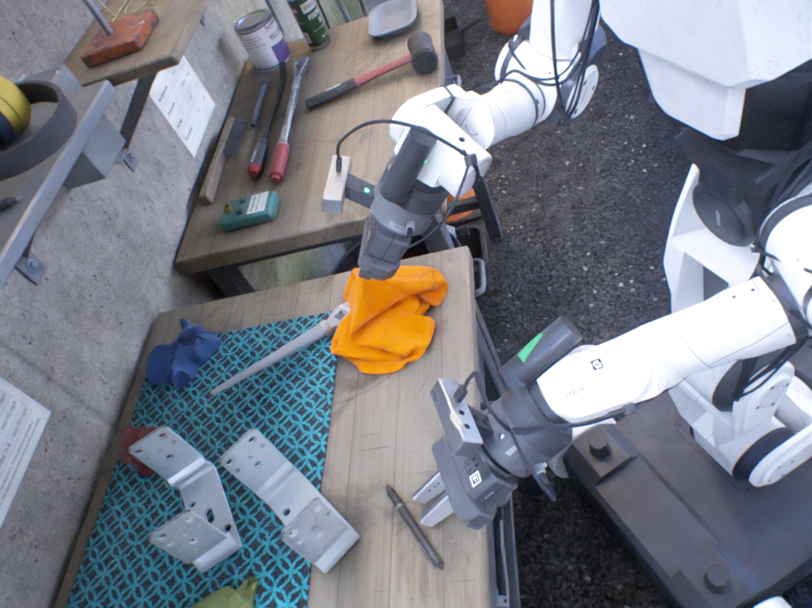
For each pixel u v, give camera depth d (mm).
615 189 2298
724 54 575
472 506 724
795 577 1314
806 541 1284
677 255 950
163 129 1422
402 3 1716
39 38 1119
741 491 1380
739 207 798
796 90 594
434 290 1039
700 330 634
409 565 781
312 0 1675
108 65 1072
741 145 675
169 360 1108
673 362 646
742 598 1222
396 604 757
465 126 852
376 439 910
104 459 1078
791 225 605
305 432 952
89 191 1165
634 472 1458
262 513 890
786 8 512
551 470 1727
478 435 670
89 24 1252
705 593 1247
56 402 1007
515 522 1672
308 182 1369
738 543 1321
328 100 1538
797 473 1366
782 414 1359
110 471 1038
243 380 1060
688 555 1317
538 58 908
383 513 835
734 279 868
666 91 710
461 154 755
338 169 843
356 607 771
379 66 1583
